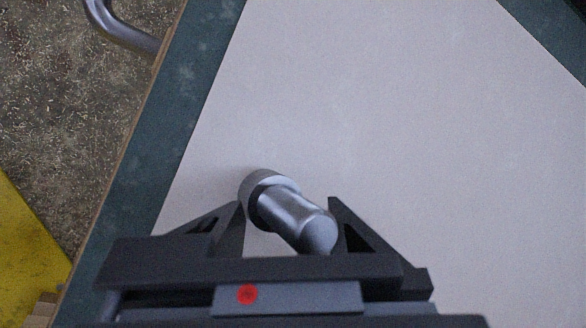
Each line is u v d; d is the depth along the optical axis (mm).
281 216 128
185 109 155
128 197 151
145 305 97
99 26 194
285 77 172
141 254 94
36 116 824
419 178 222
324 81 182
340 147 192
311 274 86
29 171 834
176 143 156
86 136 873
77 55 840
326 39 179
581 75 285
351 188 200
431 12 206
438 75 216
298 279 85
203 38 154
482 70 232
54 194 863
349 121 192
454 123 228
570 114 284
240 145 167
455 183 238
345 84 188
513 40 241
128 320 88
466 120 233
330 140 189
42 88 821
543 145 275
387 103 202
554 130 278
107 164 903
